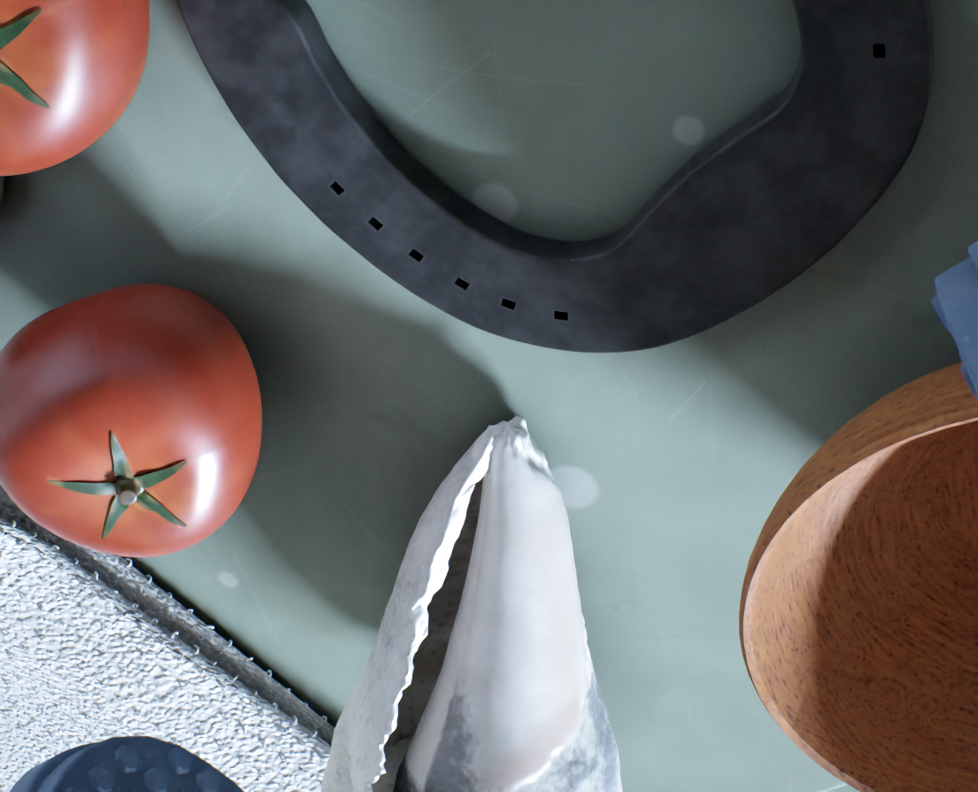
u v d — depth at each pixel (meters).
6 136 0.233
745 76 0.240
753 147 0.238
